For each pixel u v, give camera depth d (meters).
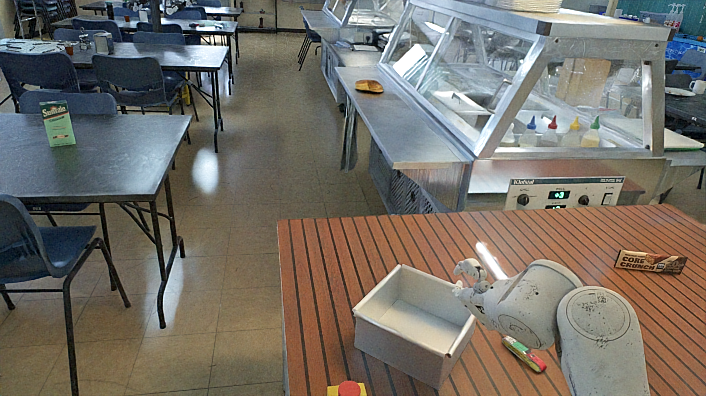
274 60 7.506
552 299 0.569
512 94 1.534
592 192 1.755
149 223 2.795
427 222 1.524
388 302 1.112
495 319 0.624
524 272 0.639
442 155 1.673
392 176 2.845
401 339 0.921
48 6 7.415
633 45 1.517
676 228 1.596
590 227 1.563
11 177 1.606
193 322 2.070
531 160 1.646
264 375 1.832
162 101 3.431
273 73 6.653
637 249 1.453
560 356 0.585
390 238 1.419
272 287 2.325
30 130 2.016
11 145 1.856
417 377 0.934
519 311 0.563
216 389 1.759
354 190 3.381
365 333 0.972
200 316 2.107
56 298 2.154
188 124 2.231
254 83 6.056
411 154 1.663
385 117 2.050
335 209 3.102
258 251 2.602
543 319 0.559
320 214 3.028
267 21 10.327
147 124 2.180
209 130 4.335
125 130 2.090
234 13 6.601
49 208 2.041
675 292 1.262
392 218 1.533
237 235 2.737
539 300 0.569
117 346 1.918
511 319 0.577
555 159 1.662
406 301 1.148
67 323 1.609
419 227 1.491
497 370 0.973
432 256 1.345
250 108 5.046
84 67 3.277
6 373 1.764
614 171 1.732
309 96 5.648
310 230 1.432
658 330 1.118
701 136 3.635
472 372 0.964
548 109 2.257
